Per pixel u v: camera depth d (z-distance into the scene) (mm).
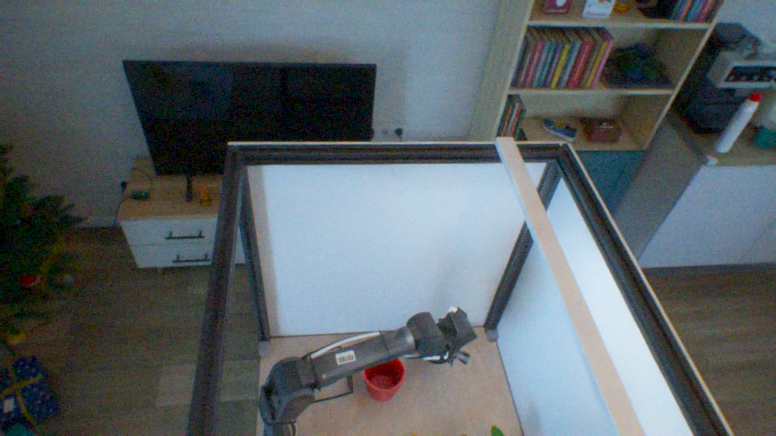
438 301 1486
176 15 2124
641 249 2730
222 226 871
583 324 778
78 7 2058
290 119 2277
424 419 1391
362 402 1408
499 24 2250
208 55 2262
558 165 1089
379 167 1102
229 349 2447
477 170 1139
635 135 2614
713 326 2774
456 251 1333
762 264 3034
